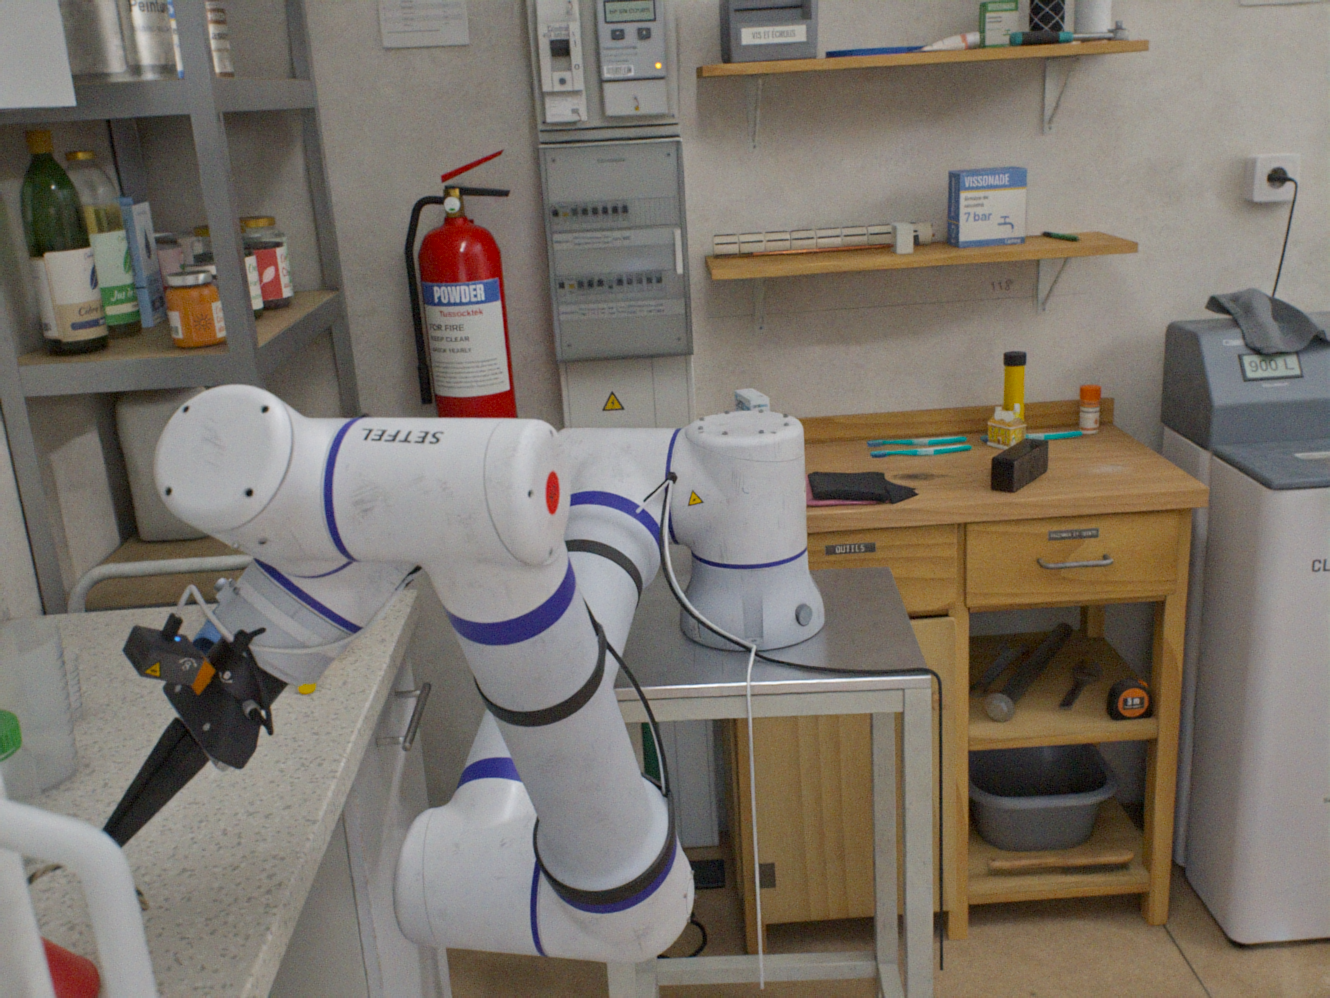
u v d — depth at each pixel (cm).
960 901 238.6
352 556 88.6
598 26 218.0
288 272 228.6
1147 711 230.9
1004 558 217.5
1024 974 231.2
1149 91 239.2
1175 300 250.8
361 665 156.1
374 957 152.8
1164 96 239.6
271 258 214.6
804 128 237.6
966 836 234.7
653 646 173.4
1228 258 249.0
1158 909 241.4
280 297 216.9
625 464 169.2
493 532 84.2
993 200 231.3
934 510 212.9
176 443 85.4
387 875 159.9
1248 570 216.9
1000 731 229.4
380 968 153.4
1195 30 236.5
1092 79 238.0
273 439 84.0
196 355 181.1
